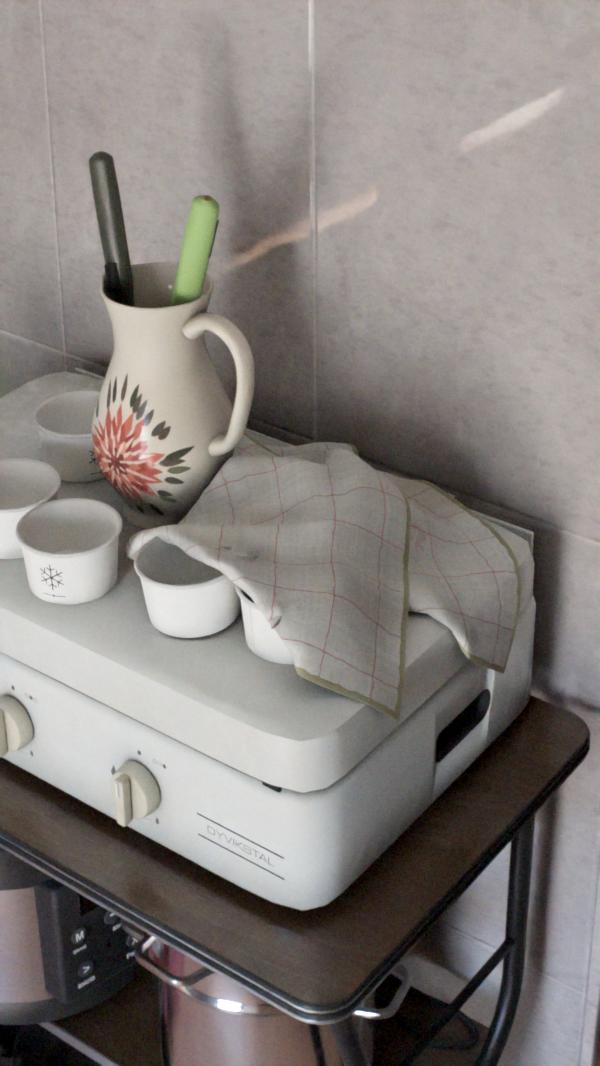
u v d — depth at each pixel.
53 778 1.432
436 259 1.470
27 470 1.483
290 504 1.402
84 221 1.718
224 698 1.273
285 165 1.532
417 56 1.402
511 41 1.343
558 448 1.466
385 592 1.345
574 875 1.644
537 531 1.515
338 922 1.314
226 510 1.431
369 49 1.429
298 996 1.250
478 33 1.359
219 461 1.443
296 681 1.289
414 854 1.377
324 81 1.470
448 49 1.382
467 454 1.530
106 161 1.378
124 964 1.725
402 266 1.495
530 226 1.399
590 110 1.324
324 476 1.407
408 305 1.507
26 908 1.649
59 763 1.419
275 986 1.259
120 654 1.325
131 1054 1.704
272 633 1.295
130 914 1.337
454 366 1.502
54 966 1.672
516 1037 1.784
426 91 1.410
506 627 1.403
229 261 1.618
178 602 1.317
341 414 1.604
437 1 1.370
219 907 1.330
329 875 1.300
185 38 1.546
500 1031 1.657
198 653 1.321
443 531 1.438
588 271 1.381
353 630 1.292
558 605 1.531
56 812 1.426
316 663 1.267
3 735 1.417
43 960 1.681
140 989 1.778
